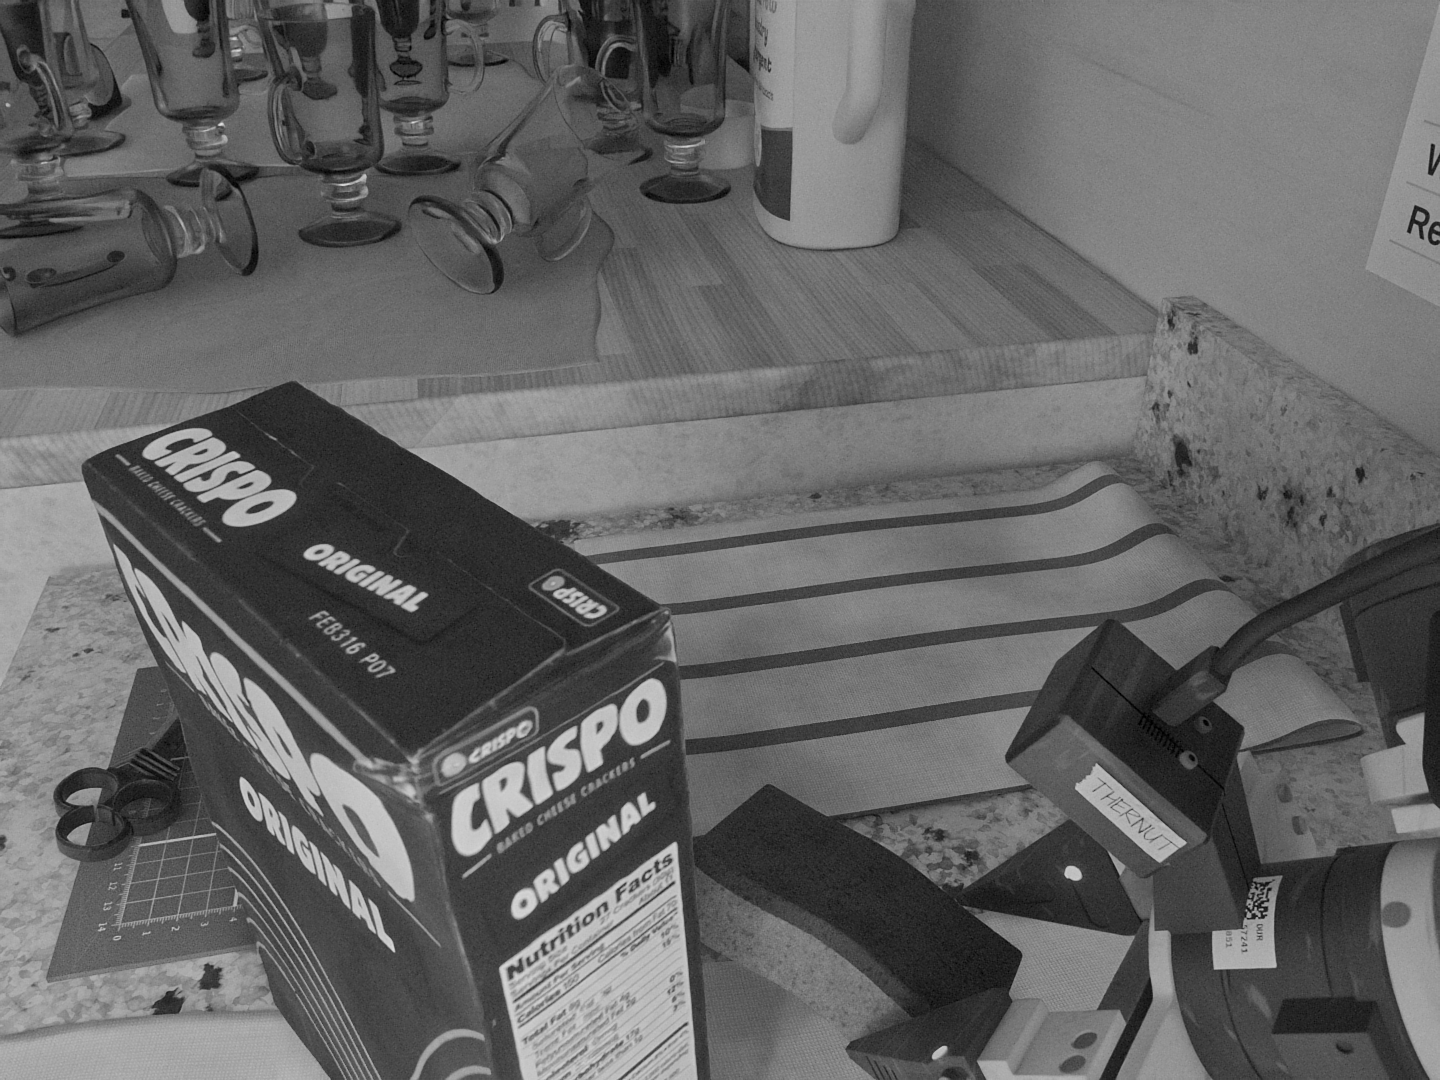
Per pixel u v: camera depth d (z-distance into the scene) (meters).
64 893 0.469
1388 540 0.274
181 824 0.496
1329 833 0.493
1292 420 0.615
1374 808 0.504
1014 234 0.885
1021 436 0.757
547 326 0.741
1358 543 0.578
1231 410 0.663
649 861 0.278
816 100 0.802
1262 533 0.649
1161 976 0.295
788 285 0.799
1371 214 0.576
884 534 0.673
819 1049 0.410
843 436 0.730
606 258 0.845
